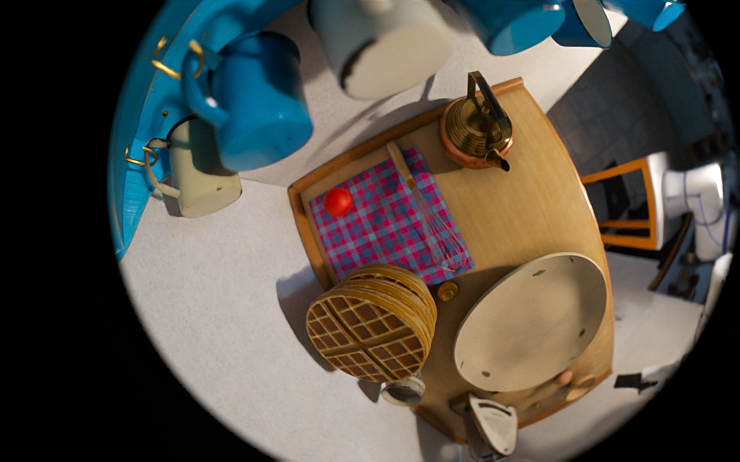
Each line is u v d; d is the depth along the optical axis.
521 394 0.237
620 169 0.519
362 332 0.179
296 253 0.305
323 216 0.360
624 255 0.690
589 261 0.256
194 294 0.074
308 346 0.192
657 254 0.442
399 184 0.356
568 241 0.309
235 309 0.121
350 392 0.178
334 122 0.264
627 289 0.466
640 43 0.976
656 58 0.837
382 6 0.056
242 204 0.220
